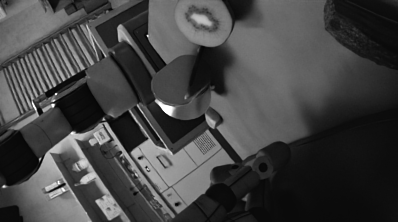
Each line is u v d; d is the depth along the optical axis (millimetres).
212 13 217
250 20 217
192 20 231
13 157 421
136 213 2201
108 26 916
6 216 87
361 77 130
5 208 92
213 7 214
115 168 2438
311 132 200
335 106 161
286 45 190
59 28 3440
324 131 176
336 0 119
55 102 593
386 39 95
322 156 147
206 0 217
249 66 253
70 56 3218
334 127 164
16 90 2904
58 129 545
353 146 122
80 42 3337
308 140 193
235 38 252
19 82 2968
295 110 212
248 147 351
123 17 939
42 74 3056
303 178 154
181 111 326
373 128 115
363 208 100
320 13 145
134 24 676
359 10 107
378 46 97
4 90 2885
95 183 2372
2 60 3116
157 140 1161
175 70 322
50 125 532
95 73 634
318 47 158
